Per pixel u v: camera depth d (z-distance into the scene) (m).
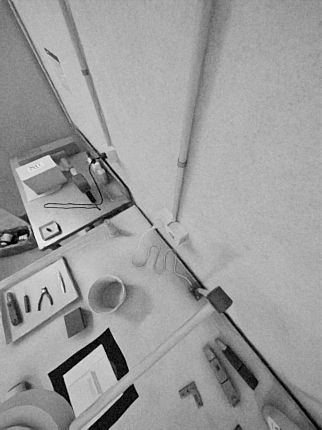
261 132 0.173
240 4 0.133
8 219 1.897
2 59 0.891
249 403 0.490
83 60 0.442
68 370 0.531
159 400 0.494
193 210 0.398
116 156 0.704
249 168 0.209
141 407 0.486
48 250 1.687
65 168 1.063
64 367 0.535
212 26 0.158
